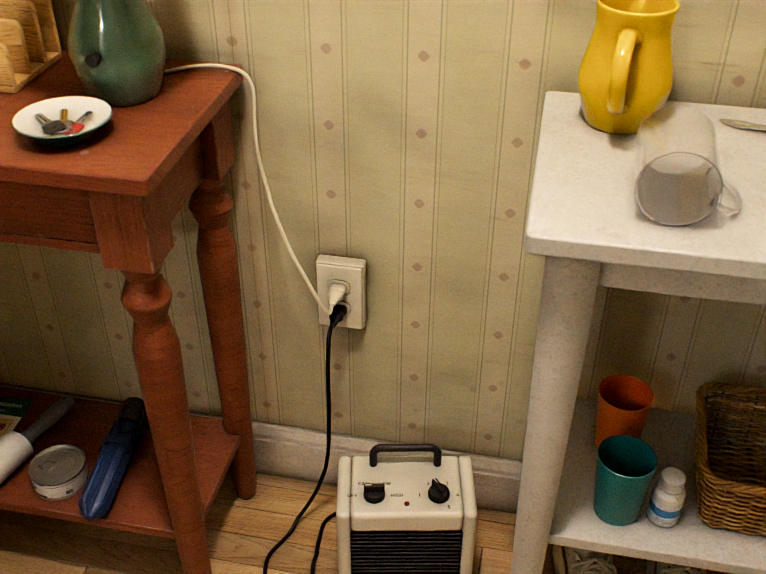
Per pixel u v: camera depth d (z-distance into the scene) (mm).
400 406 1537
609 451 1179
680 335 1341
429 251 1345
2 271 1543
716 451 1274
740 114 1091
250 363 1550
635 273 916
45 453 1448
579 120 1076
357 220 1339
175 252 1443
